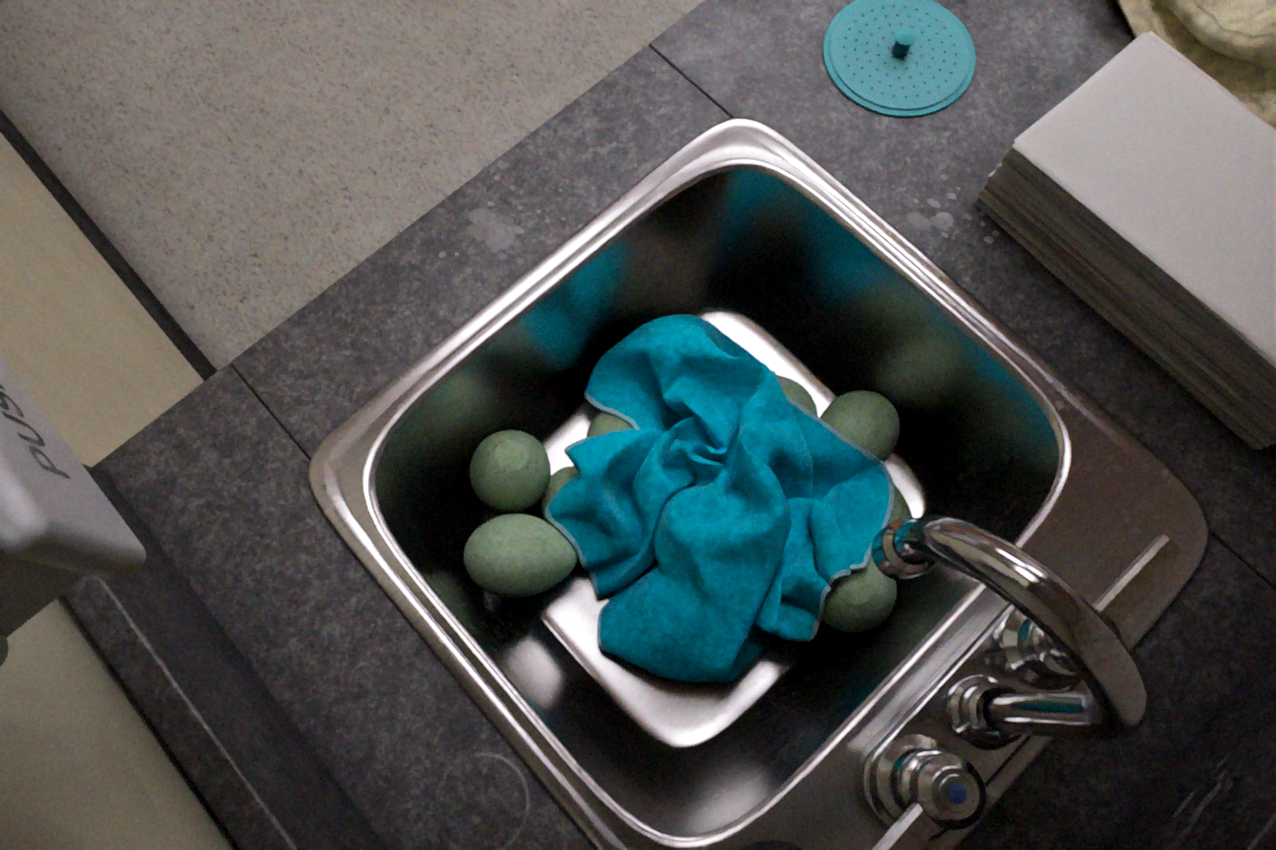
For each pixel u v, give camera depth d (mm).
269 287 1461
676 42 628
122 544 221
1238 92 596
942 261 570
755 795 485
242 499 524
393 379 545
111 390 790
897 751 448
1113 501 517
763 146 598
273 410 542
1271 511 516
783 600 590
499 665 496
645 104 612
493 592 597
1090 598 499
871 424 624
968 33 626
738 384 627
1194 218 504
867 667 533
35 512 192
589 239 576
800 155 594
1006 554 310
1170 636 494
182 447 535
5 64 1613
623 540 618
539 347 606
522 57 1606
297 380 548
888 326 612
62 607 408
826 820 464
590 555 618
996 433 588
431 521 609
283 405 543
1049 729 368
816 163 592
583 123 607
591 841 461
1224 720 464
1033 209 543
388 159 1539
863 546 577
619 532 613
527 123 1560
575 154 599
